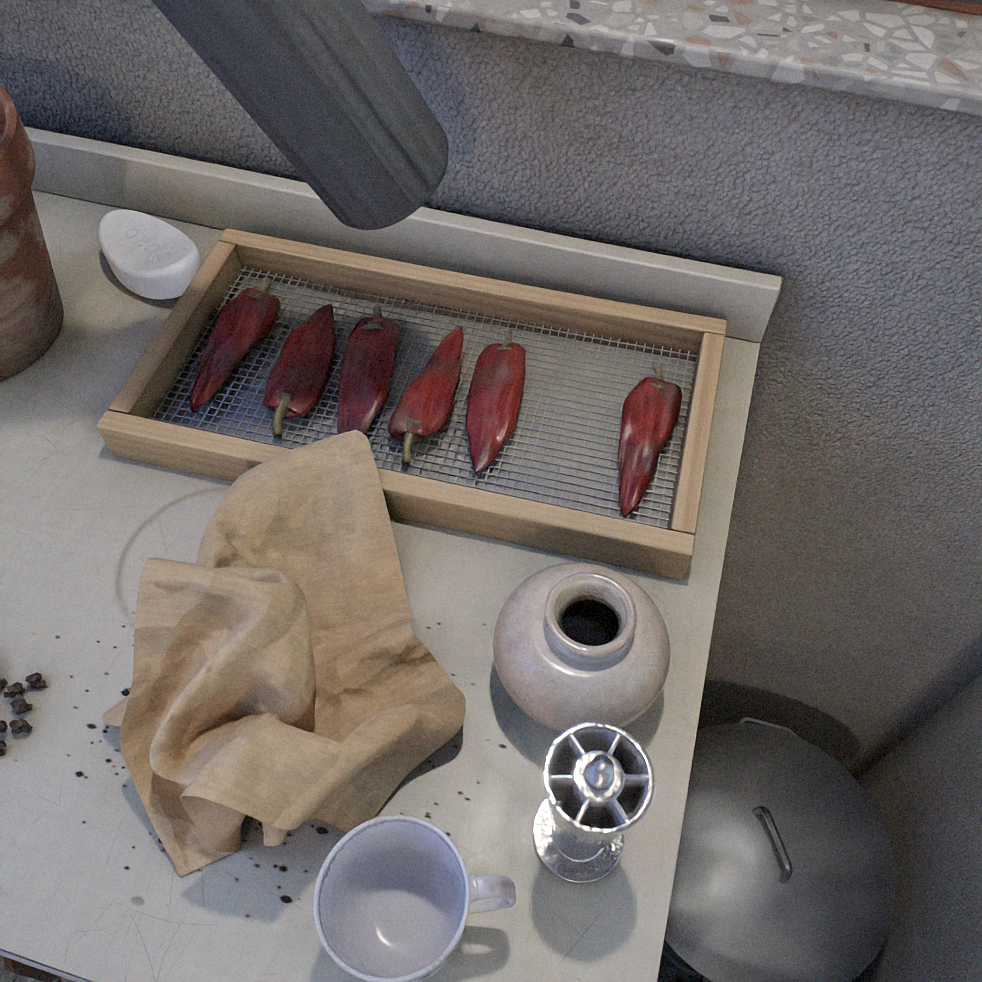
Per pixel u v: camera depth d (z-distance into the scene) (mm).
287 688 407
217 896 413
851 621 923
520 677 420
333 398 586
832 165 532
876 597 876
